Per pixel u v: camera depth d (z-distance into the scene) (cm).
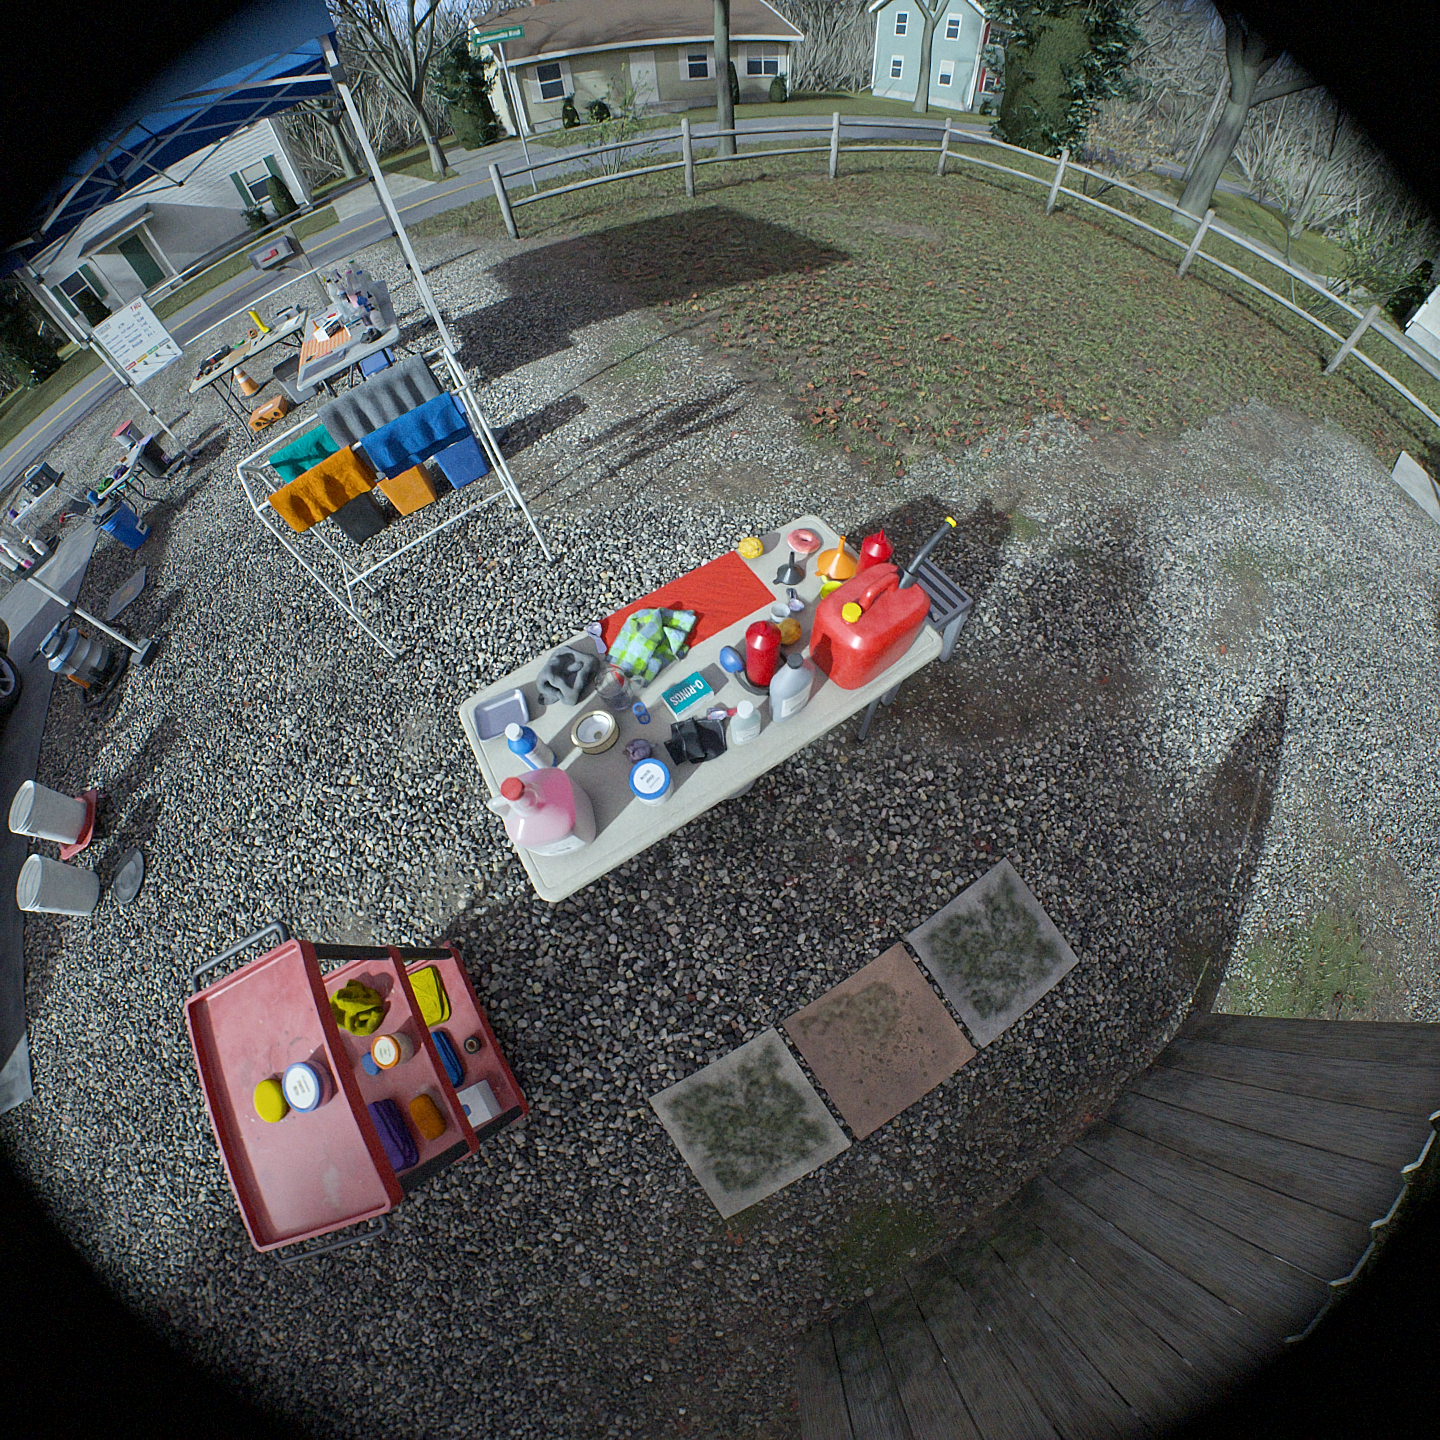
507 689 129.8
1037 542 243.0
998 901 168.5
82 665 211.8
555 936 171.9
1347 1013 128.3
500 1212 125.8
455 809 192.2
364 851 185.9
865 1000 156.9
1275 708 196.6
